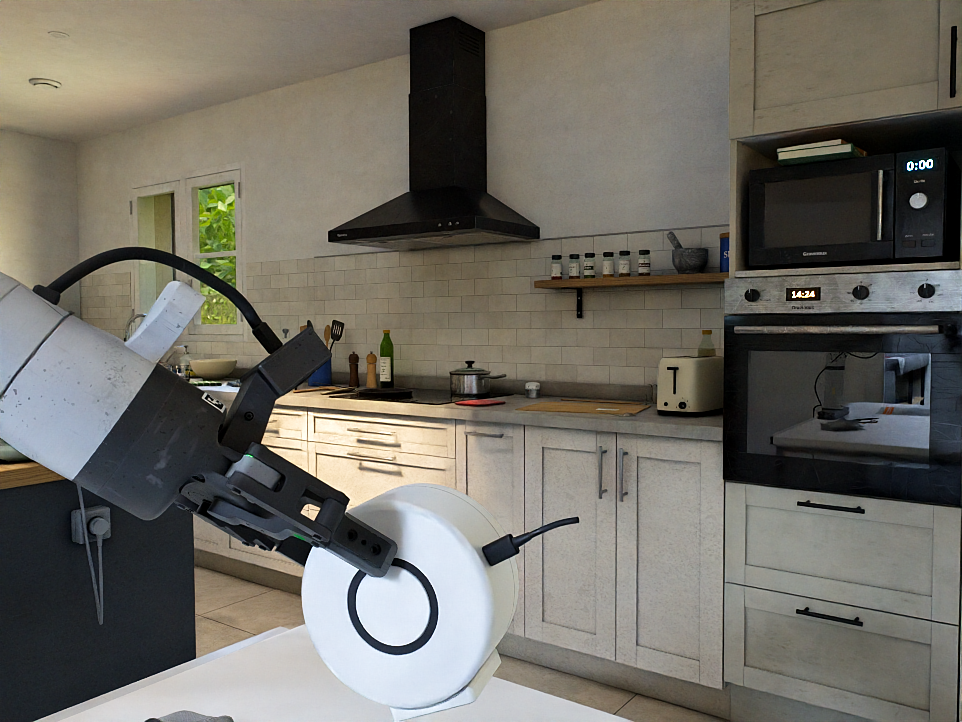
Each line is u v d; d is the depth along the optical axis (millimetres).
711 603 2381
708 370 2614
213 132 4671
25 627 1736
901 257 2070
